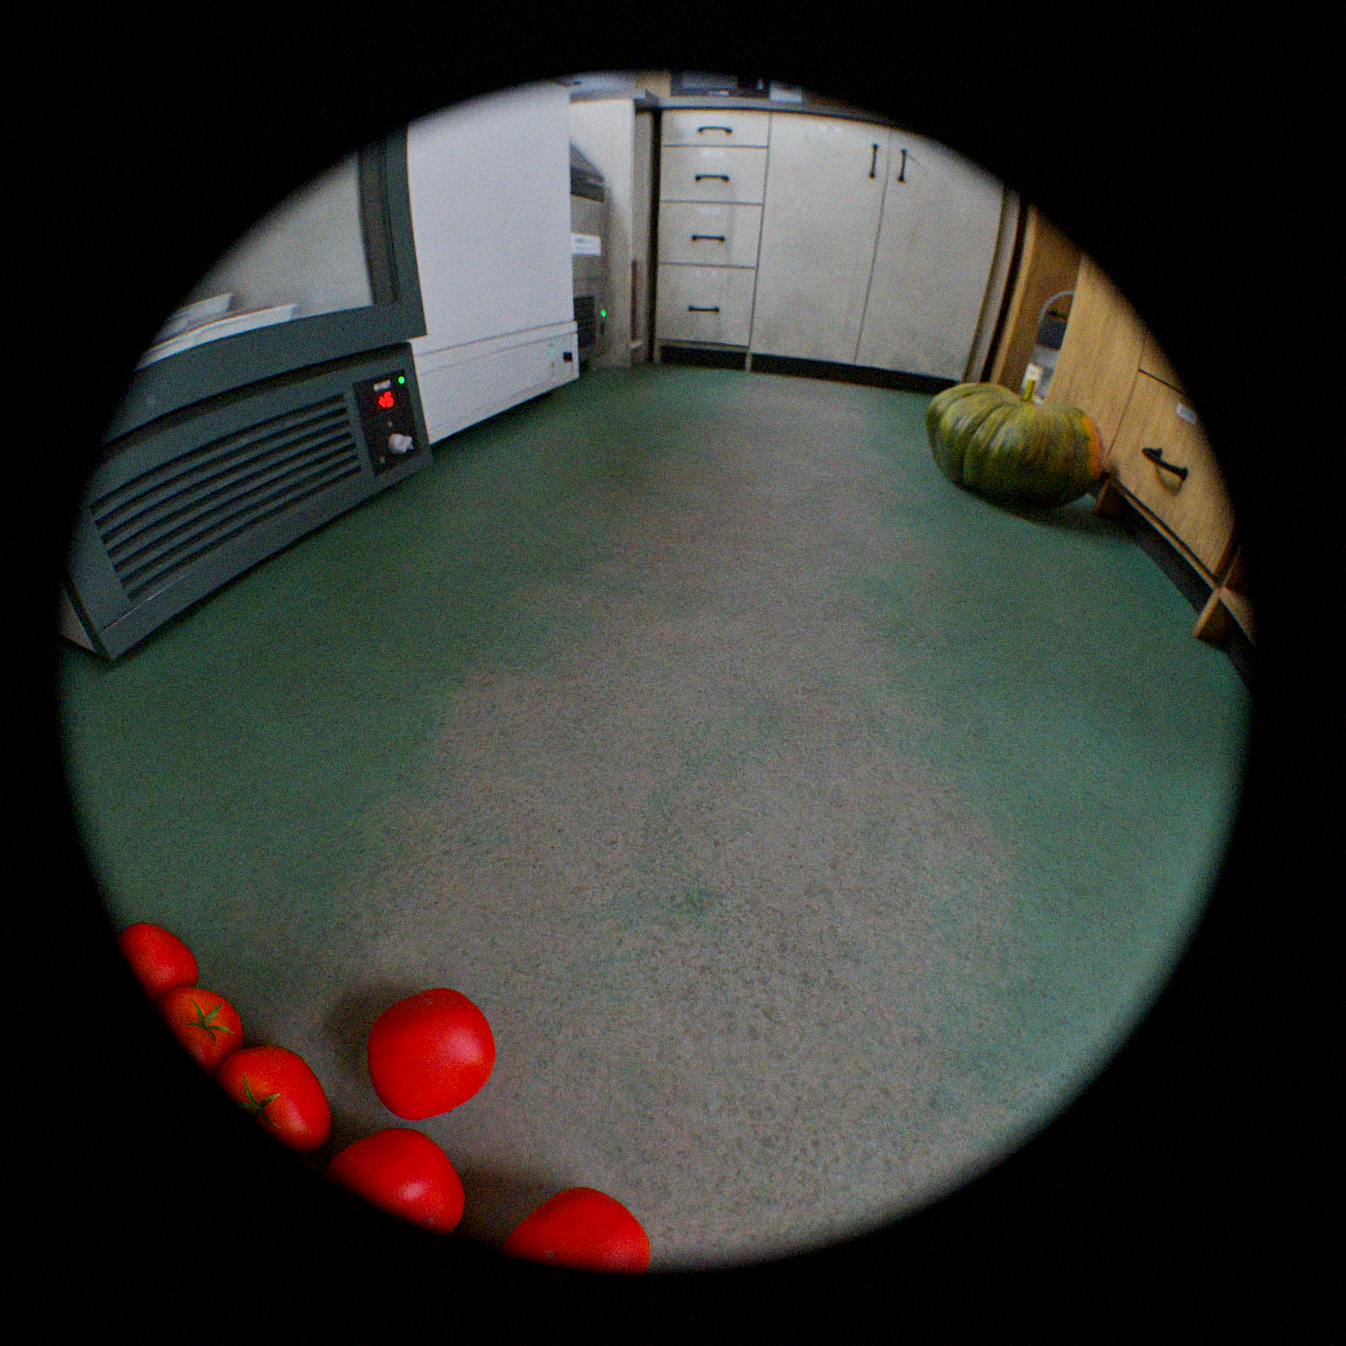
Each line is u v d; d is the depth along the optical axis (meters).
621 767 0.429
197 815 0.371
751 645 0.566
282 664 0.517
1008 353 1.547
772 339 1.794
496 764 0.427
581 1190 0.192
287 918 0.317
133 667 0.505
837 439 1.220
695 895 0.346
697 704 0.491
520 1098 0.251
